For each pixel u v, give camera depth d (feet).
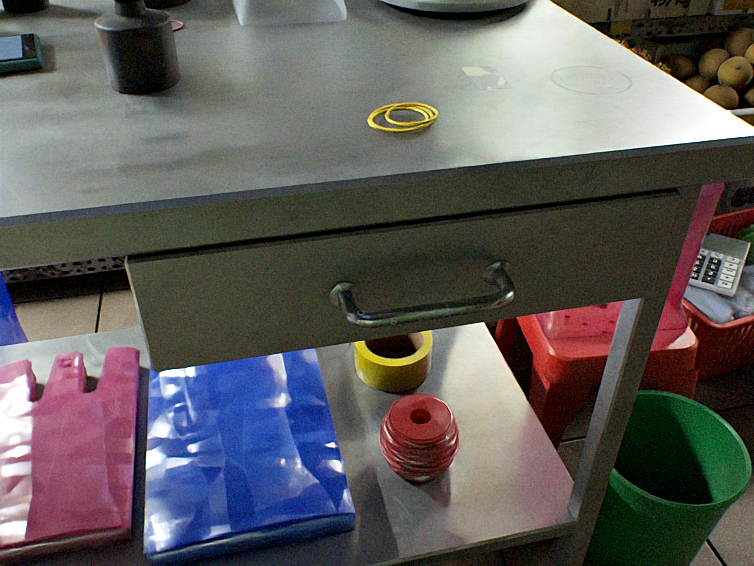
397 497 2.574
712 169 1.578
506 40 2.102
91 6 2.389
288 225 1.407
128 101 1.713
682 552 2.880
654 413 3.166
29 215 1.281
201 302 1.475
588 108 1.684
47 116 1.639
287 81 1.824
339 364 3.146
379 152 1.490
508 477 2.648
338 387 3.030
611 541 2.993
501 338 3.839
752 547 3.287
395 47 2.047
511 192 1.487
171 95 1.745
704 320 3.839
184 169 1.425
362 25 2.220
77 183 1.376
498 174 1.452
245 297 1.494
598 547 3.103
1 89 1.775
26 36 2.014
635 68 1.909
